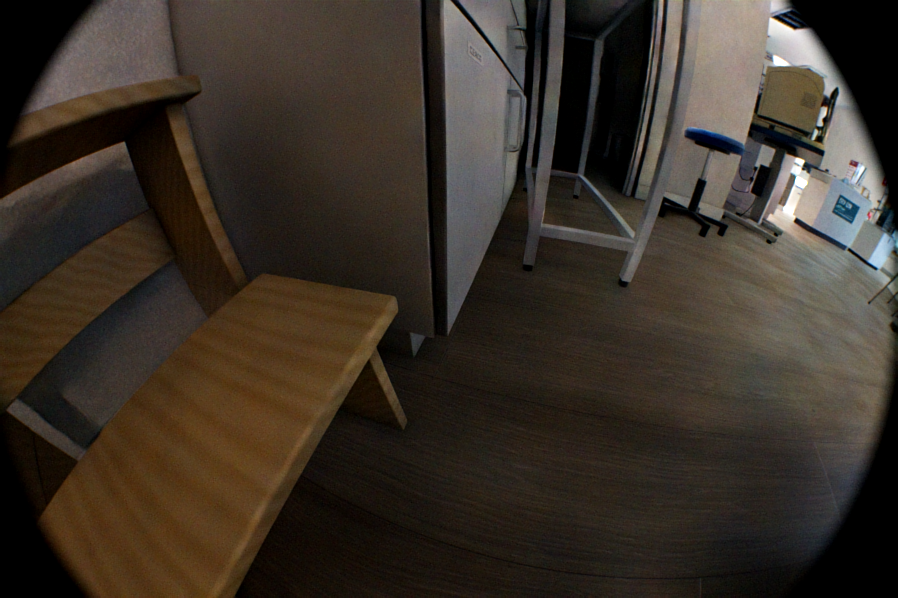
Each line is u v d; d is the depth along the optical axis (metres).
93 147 0.126
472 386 0.423
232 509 0.096
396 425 0.358
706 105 0.875
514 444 0.342
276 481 0.113
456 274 0.355
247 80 0.218
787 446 0.227
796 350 0.386
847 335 0.372
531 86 3.491
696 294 0.602
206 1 0.147
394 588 0.200
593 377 0.421
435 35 0.158
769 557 0.119
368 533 0.250
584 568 0.201
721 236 1.009
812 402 0.265
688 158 1.106
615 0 0.428
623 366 0.434
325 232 0.331
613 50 2.269
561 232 0.598
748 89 0.680
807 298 0.567
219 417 0.138
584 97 3.341
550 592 0.187
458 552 0.234
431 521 0.265
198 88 0.145
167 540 0.071
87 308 0.162
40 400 0.122
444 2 0.139
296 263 0.394
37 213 0.109
